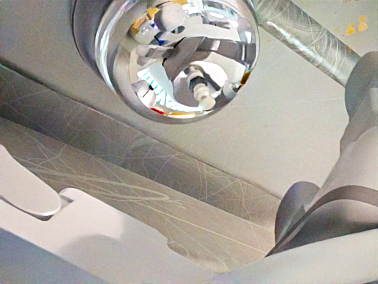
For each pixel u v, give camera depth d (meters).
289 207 0.255
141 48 0.203
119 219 0.141
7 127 0.231
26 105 0.253
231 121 0.291
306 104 0.300
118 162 0.288
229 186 0.323
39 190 0.138
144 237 0.139
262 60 0.274
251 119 0.294
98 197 0.239
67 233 0.130
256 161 0.314
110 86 0.228
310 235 0.127
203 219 0.286
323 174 0.337
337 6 0.269
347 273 0.109
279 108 0.296
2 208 0.129
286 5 0.258
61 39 0.237
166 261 0.135
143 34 0.202
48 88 0.252
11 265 0.127
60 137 0.269
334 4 0.267
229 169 0.312
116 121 0.273
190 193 0.317
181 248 0.255
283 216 0.256
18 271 0.127
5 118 0.254
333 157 0.330
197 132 0.289
